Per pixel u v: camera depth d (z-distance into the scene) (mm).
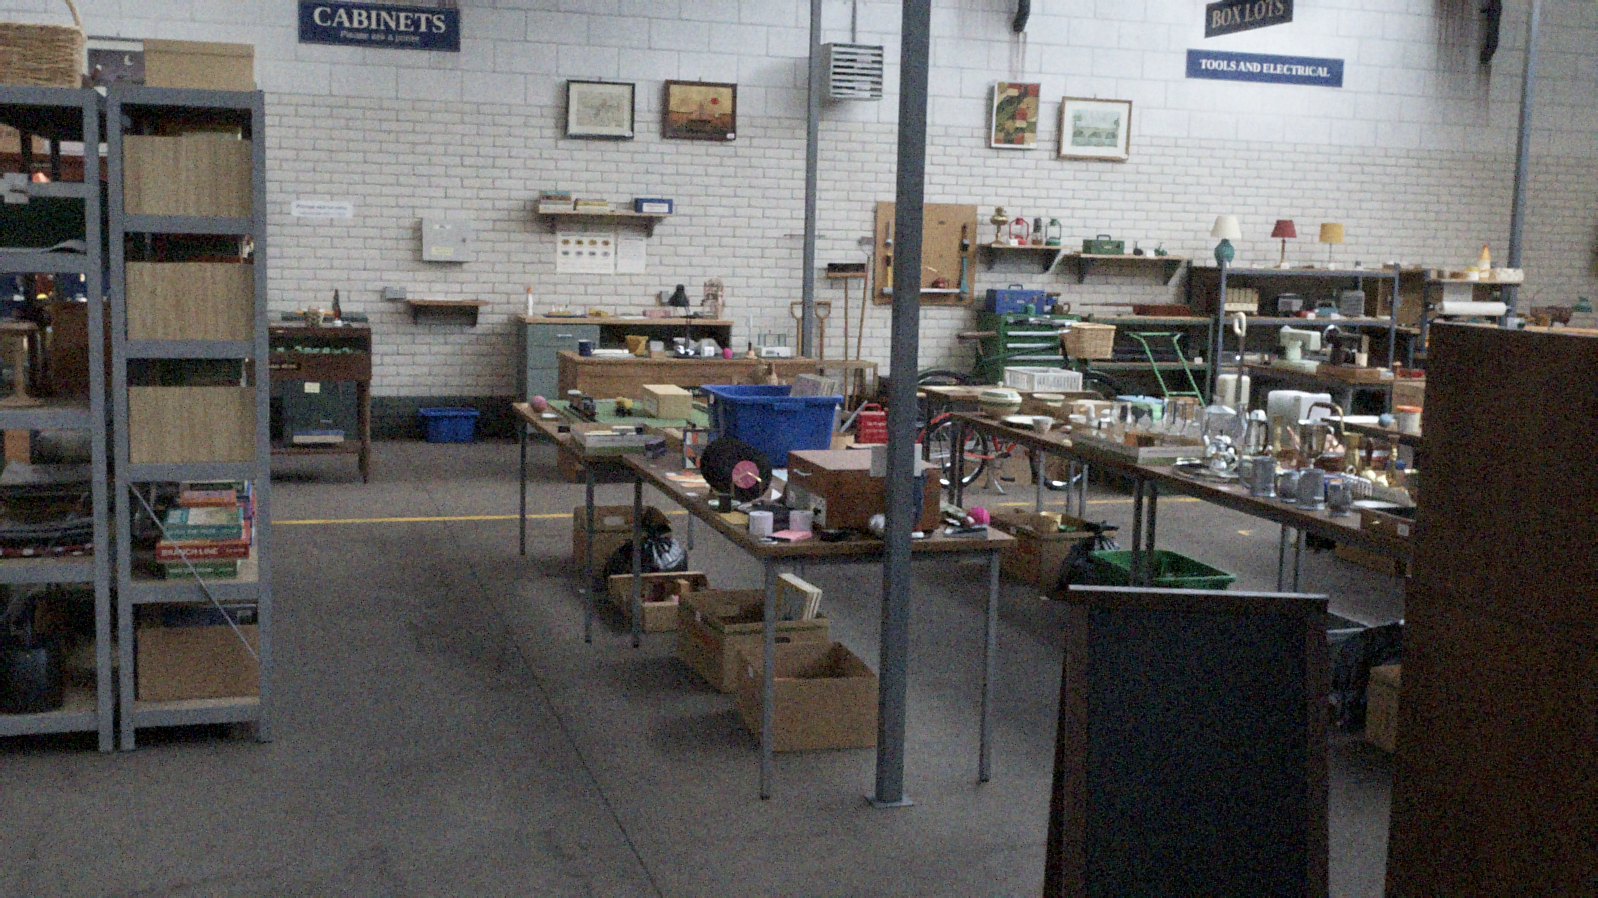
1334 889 4107
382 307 11941
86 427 4753
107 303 5335
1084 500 8263
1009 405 7770
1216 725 3229
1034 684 5912
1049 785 4827
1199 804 3208
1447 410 3296
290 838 4251
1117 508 9833
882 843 4331
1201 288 13925
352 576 7379
